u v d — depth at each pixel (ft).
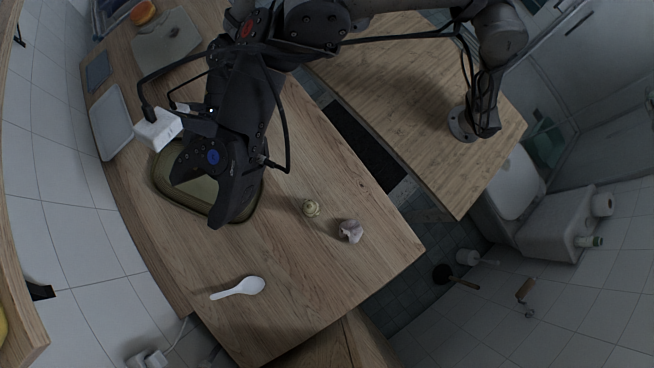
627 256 1.609
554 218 3.019
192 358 1.688
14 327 0.242
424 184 2.094
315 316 1.984
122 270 1.644
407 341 4.192
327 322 1.978
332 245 2.079
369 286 2.036
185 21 2.260
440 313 4.318
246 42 0.840
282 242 2.069
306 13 0.681
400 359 3.797
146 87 2.246
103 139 2.134
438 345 3.492
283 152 2.181
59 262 1.023
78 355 0.744
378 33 2.283
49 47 1.597
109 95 2.211
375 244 2.090
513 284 3.420
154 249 2.011
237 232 2.068
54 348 0.613
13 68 0.940
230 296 1.983
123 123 2.166
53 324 0.708
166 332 1.650
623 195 2.316
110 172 2.098
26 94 1.128
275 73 0.914
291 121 2.225
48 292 0.794
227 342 1.913
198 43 2.221
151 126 0.673
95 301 1.164
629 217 1.939
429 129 2.144
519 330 2.479
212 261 2.022
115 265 1.595
